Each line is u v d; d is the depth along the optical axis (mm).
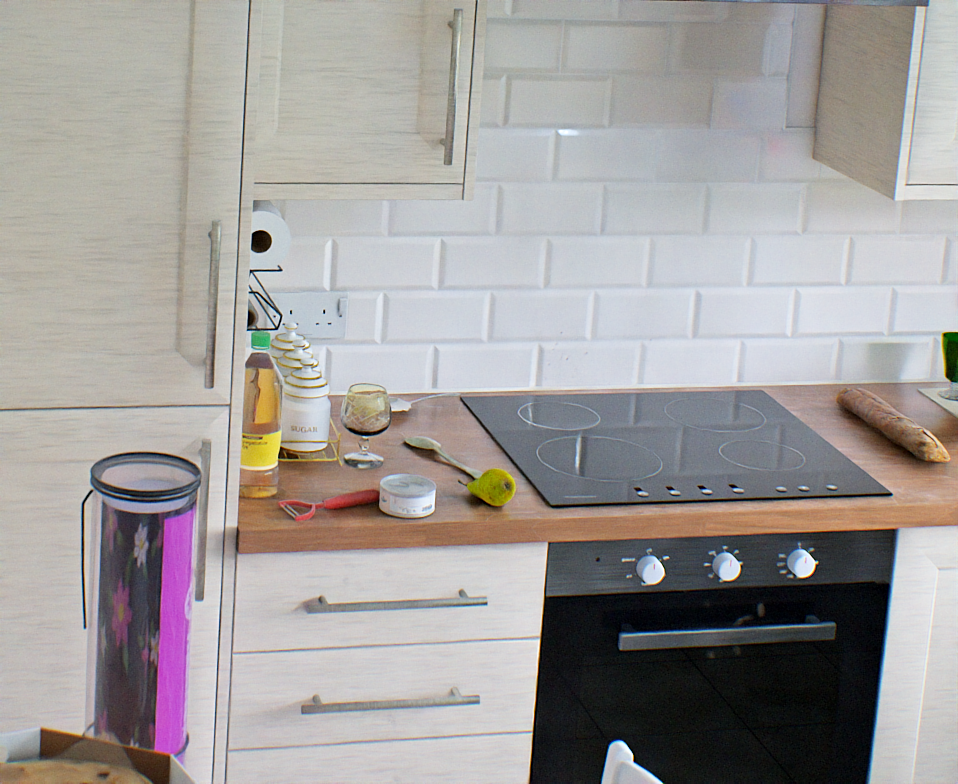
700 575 3413
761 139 3915
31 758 2362
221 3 3028
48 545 3150
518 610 3346
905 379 4088
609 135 3840
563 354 3911
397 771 3358
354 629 3288
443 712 3355
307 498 3326
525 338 3888
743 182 3925
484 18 3398
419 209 3786
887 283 4038
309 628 3270
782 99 3903
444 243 3812
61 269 3064
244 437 3290
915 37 3580
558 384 3922
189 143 3062
